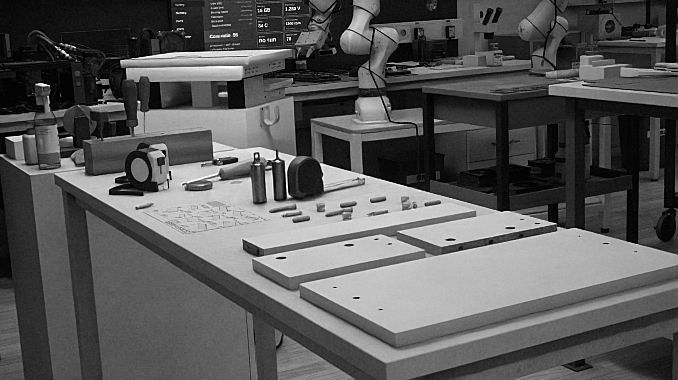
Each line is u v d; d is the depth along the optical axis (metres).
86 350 2.234
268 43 4.810
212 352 2.730
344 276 1.227
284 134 3.433
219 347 2.738
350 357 1.046
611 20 5.961
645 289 1.168
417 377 1.011
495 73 4.887
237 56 3.144
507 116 3.120
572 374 2.925
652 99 2.493
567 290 1.127
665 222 4.317
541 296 1.111
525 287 1.146
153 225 1.630
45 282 2.476
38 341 2.630
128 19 4.750
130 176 1.941
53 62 3.893
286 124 3.447
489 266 1.239
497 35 5.673
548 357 1.109
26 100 4.045
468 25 5.724
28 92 4.575
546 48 4.478
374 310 1.091
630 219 3.464
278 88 3.437
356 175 1.980
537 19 4.394
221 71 3.134
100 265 2.538
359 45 4.095
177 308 2.660
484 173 3.482
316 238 1.424
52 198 2.453
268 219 1.629
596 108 2.741
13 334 3.535
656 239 4.372
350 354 1.045
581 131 2.832
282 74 5.002
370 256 1.313
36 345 2.664
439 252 1.349
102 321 2.563
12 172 2.619
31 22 4.535
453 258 1.283
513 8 5.863
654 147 5.558
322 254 1.335
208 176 1.985
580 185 2.861
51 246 2.470
